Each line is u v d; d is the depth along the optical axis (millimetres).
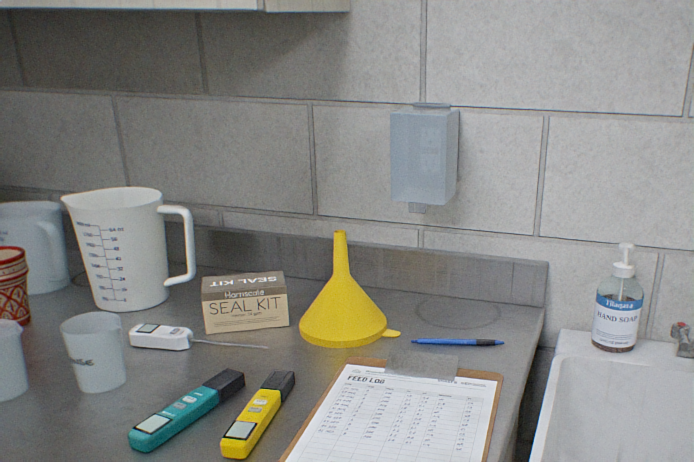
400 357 953
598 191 1074
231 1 816
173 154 1278
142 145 1290
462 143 1107
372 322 1039
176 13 1165
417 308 1153
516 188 1110
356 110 1138
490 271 1156
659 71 981
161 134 1268
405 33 1065
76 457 767
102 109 1285
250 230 1283
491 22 1022
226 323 1057
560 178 1083
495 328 1082
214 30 1156
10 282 1036
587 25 985
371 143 1154
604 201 1077
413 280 1207
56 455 771
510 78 1045
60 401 876
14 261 1031
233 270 1313
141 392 897
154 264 1127
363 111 1135
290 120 1181
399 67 1089
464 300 1185
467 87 1070
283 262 1272
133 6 857
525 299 1158
